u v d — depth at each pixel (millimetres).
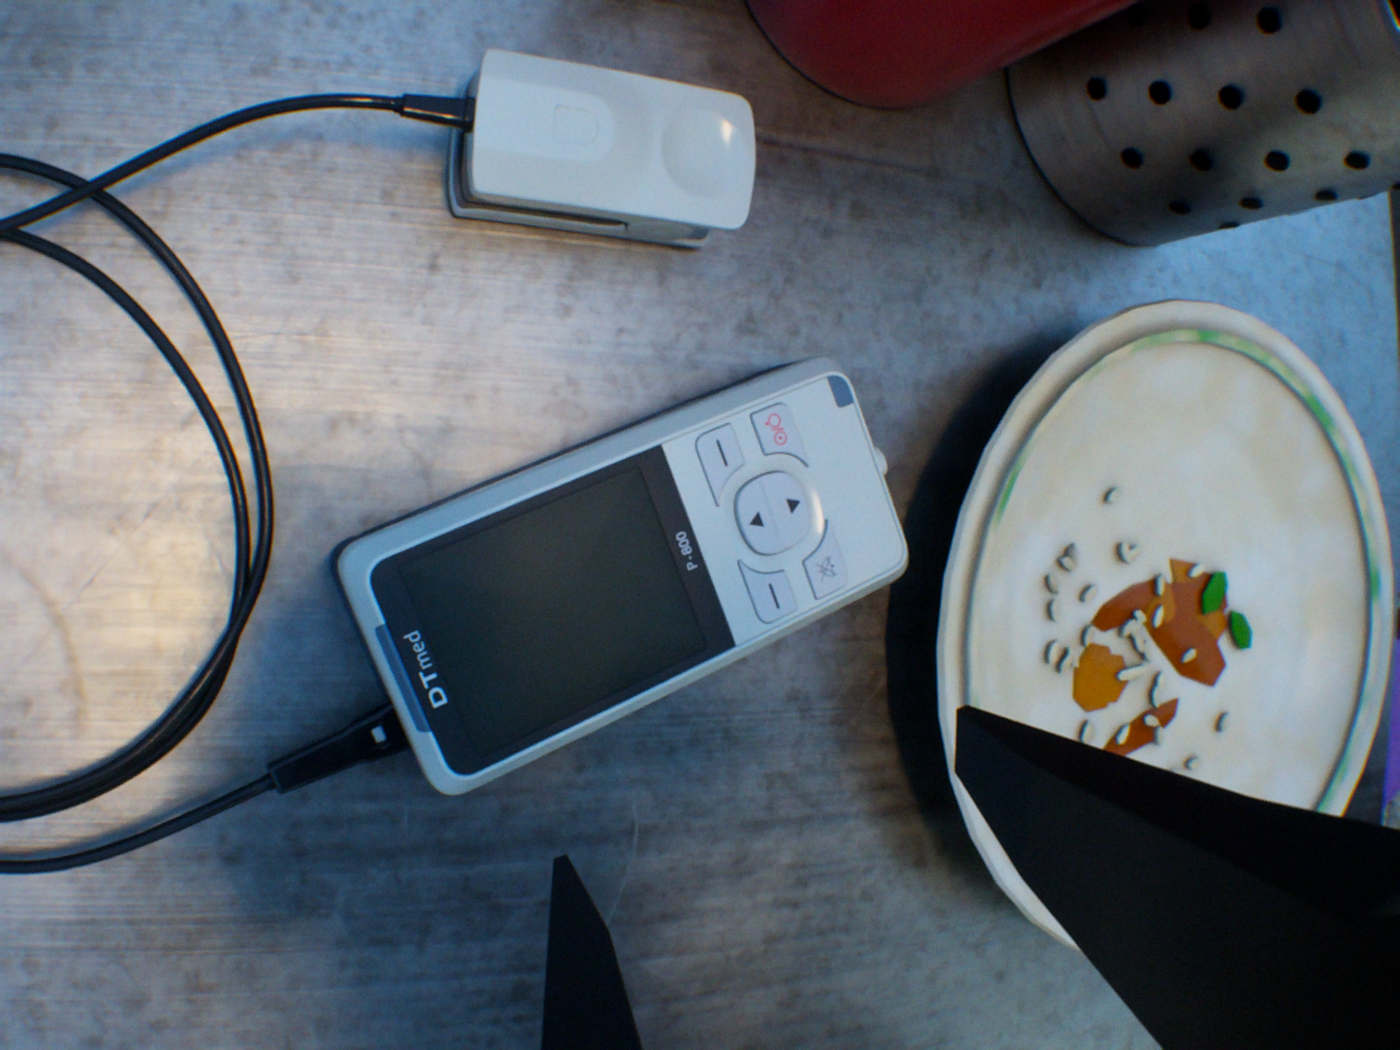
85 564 224
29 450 219
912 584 303
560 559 234
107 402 225
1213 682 336
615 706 239
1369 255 385
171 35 228
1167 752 330
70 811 222
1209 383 326
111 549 226
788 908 289
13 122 215
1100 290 329
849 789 296
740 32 282
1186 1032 113
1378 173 243
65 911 221
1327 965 93
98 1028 223
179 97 229
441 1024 254
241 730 237
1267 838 102
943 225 306
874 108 298
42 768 220
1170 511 329
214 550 235
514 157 233
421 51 250
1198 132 265
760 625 252
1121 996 122
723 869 282
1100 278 329
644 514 241
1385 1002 87
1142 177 292
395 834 250
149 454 229
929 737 305
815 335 291
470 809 257
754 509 250
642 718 273
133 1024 226
